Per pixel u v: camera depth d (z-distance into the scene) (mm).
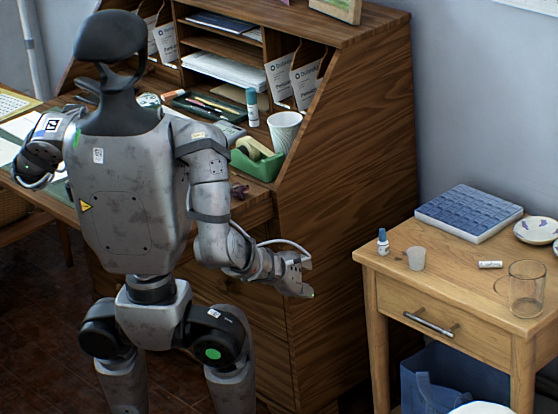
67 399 3169
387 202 2831
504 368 2376
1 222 3638
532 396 2387
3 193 3593
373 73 2653
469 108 2687
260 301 2783
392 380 3091
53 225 4047
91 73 3200
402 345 3060
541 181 2608
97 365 2337
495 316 2309
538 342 2338
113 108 1978
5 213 3634
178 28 3022
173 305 2153
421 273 2472
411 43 2742
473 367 2702
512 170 2663
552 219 2571
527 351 2310
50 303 3607
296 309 2720
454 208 2653
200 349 2195
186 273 2996
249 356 2289
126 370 2320
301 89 2758
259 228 2661
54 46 4047
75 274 3747
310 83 2774
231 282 2840
